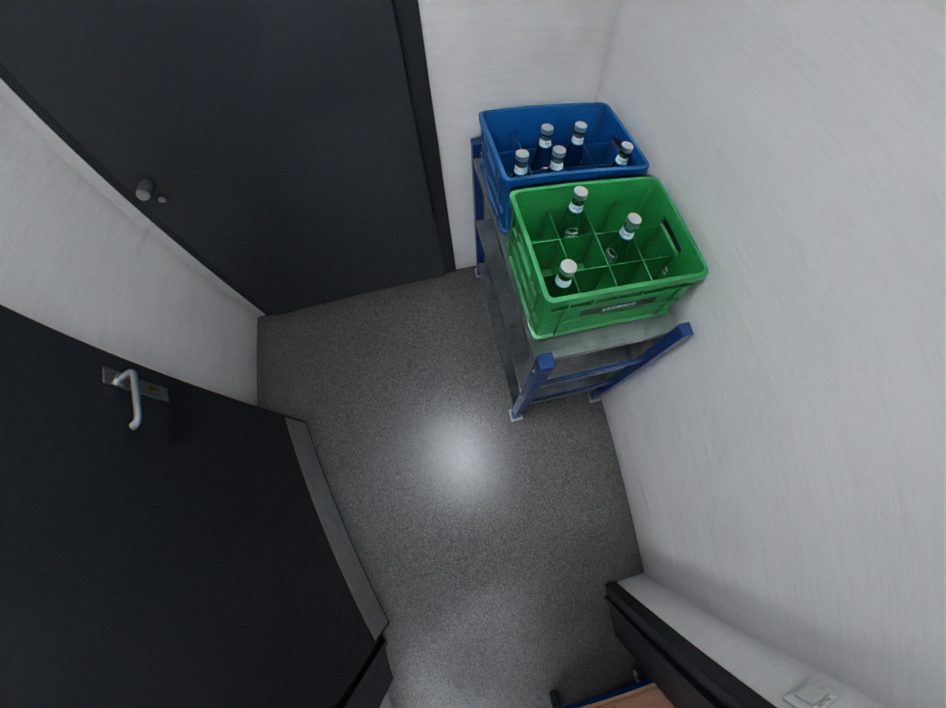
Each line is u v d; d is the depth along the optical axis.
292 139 0.868
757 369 0.611
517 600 1.327
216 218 1.044
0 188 0.395
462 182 1.255
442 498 1.481
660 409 1.063
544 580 1.351
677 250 0.809
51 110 0.438
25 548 0.244
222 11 0.470
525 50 0.782
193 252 1.173
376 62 0.720
